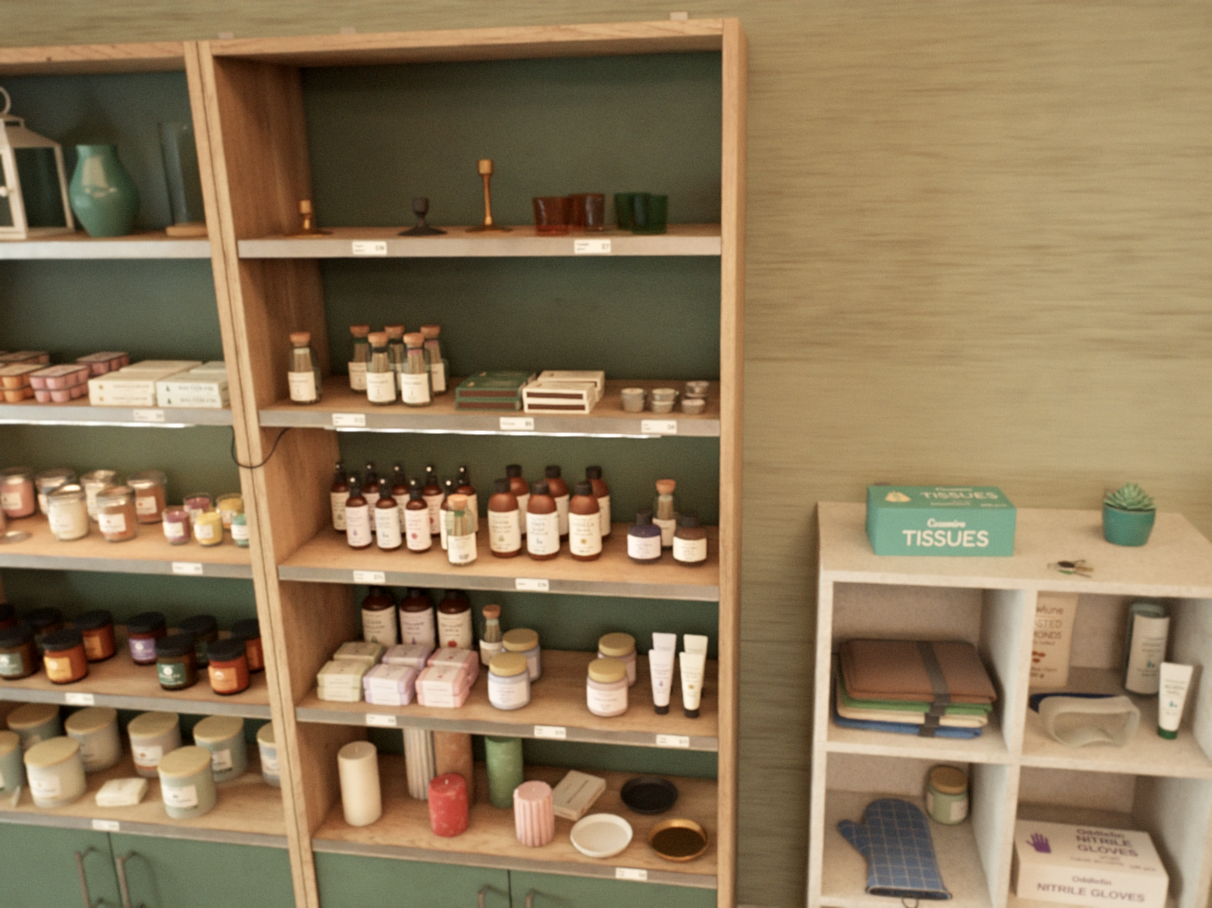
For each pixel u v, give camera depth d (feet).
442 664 6.647
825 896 6.149
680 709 6.359
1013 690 5.643
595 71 6.064
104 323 7.056
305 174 6.450
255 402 5.913
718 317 6.353
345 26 6.267
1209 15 5.508
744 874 7.503
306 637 6.619
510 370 6.671
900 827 6.621
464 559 6.104
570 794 7.022
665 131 6.094
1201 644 5.754
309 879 6.826
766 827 7.362
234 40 5.341
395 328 6.142
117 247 5.793
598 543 6.159
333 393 6.334
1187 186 5.756
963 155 5.900
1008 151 5.856
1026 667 5.533
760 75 5.958
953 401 6.300
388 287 6.649
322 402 6.117
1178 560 5.584
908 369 6.291
